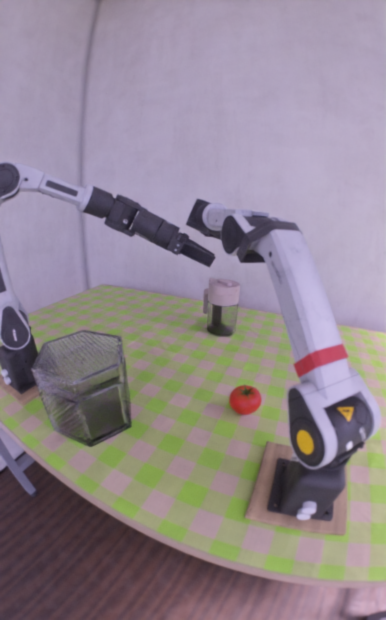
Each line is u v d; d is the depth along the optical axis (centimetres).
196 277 108.7
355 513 21.7
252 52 64.8
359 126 61.8
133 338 68.9
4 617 23.1
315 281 26.8
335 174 72.4
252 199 88.2
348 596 37.8
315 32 50.9
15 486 83.2
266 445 34.6
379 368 53.2
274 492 26.3
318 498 20.5
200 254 51.8
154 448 35.2
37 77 70.6
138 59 81.6
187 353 62.4
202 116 83.4
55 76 78.4
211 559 20.0
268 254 29.6
